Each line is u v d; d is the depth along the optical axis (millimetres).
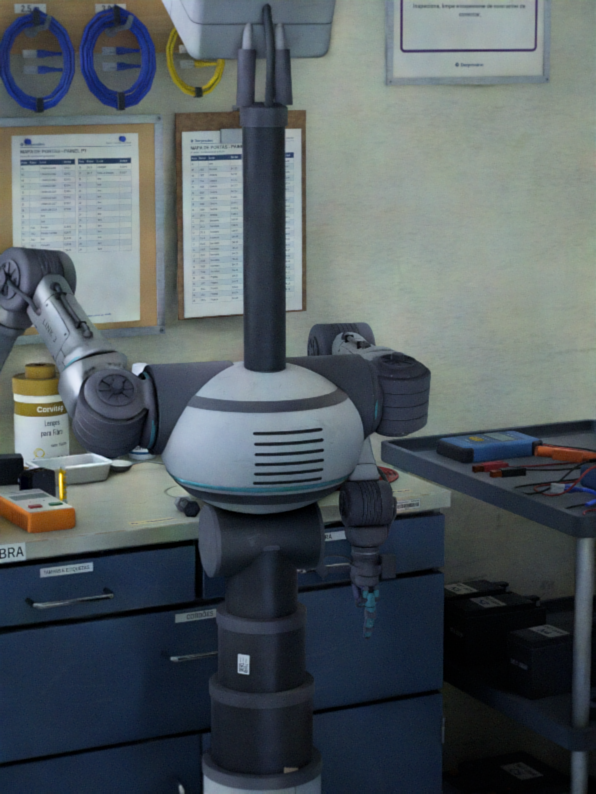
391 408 2548
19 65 3087
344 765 2997
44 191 3126
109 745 2834
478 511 3594
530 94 3500
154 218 3214
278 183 2427
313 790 2569
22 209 3115
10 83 3037
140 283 3222
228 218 3261
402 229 3431
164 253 3244
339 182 3363
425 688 3038
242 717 2526
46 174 3122
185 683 2856
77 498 2953
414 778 3056
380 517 2714
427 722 3050
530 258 3555
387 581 2978
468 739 3666
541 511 2956
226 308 3285
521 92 3491
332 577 2935
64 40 3067
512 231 3529
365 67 3350
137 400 2444
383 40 3356
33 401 3085
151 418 2447
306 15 2413
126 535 2773
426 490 2999
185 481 2456
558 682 3155
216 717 2557
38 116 3113
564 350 3619
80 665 2779
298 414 2415
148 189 3202
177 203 3219
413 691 3030
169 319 3267
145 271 3222
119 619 2794
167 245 3244
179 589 2827
